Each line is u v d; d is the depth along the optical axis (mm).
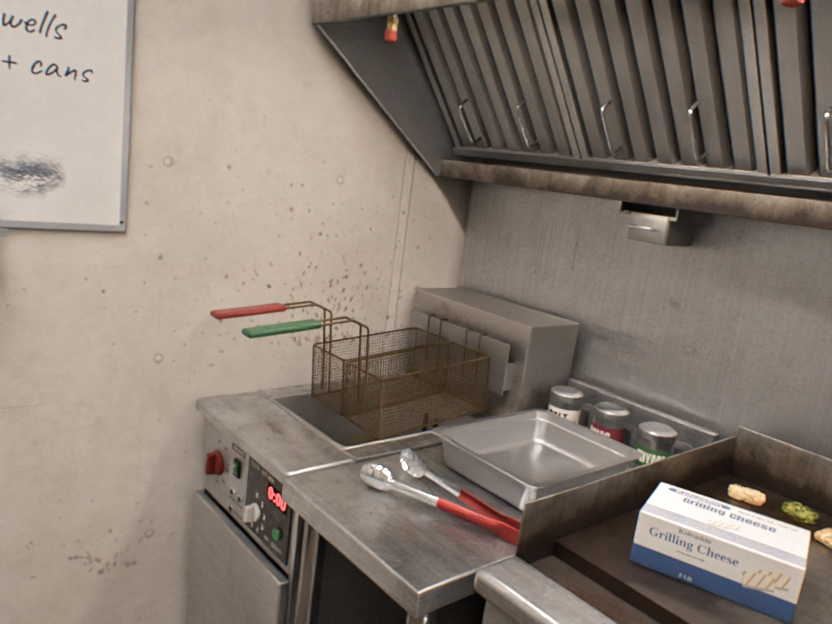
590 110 1370
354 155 1636
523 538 926
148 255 1385
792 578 842
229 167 1448
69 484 1394
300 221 1586
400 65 1613
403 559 963
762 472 1260
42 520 1377
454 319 1682
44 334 1297
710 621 834
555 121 1458
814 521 1138
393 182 1727
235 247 1500
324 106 1554
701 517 938
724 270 1366
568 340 1593
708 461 1241
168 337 1452
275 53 1452
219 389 1557
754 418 1332
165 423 1494
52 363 1318
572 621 793
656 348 1486
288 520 1231
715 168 1250
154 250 1390
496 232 1831
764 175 1183
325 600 1301
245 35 1403
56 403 1340
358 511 1078
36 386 1310
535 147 1564
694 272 1414
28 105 1184
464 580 947
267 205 1524
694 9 1084
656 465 1118
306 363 1691
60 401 1344
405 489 1123
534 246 1734
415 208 1792
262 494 1304
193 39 1340
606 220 1570
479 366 1583
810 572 981
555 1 1260
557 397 1511
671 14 1117
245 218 1498
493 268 1845
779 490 1238
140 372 1432
